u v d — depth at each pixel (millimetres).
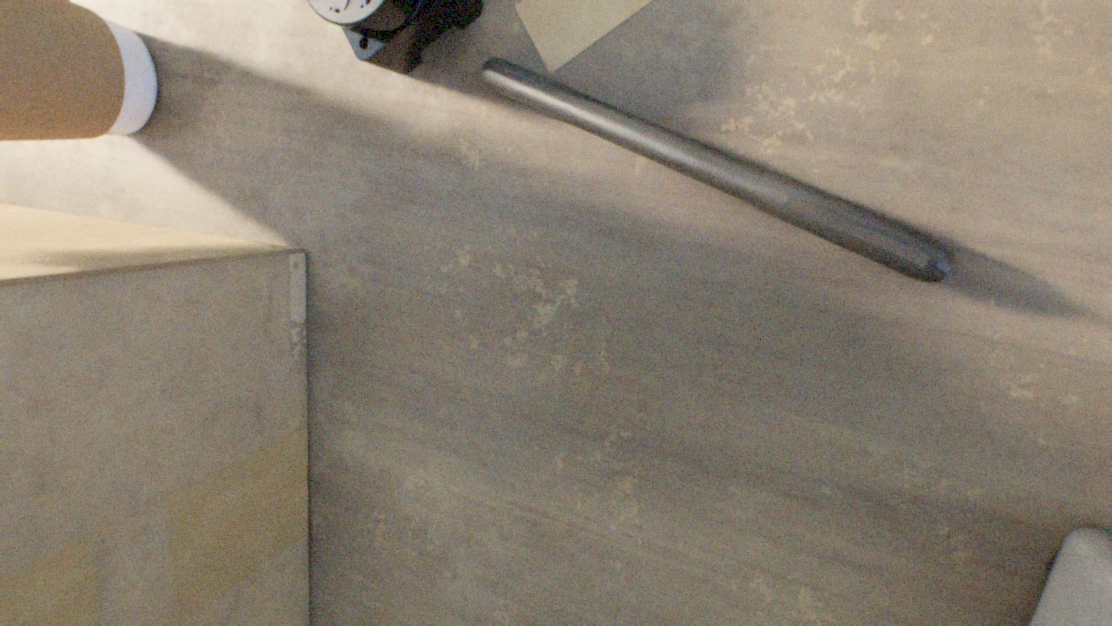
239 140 230
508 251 197
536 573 214
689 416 184
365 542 242
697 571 192
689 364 181
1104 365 144
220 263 192
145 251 189
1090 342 144
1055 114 139
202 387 191
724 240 171
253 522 219
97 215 268
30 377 146
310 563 256
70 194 272
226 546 209
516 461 209
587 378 194
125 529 173
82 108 214
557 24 178
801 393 171
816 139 158
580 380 195
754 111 163
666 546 194
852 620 176
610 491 198
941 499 162
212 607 208
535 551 213
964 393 156
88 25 213
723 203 170
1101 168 138
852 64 152
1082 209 141
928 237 146
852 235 148
